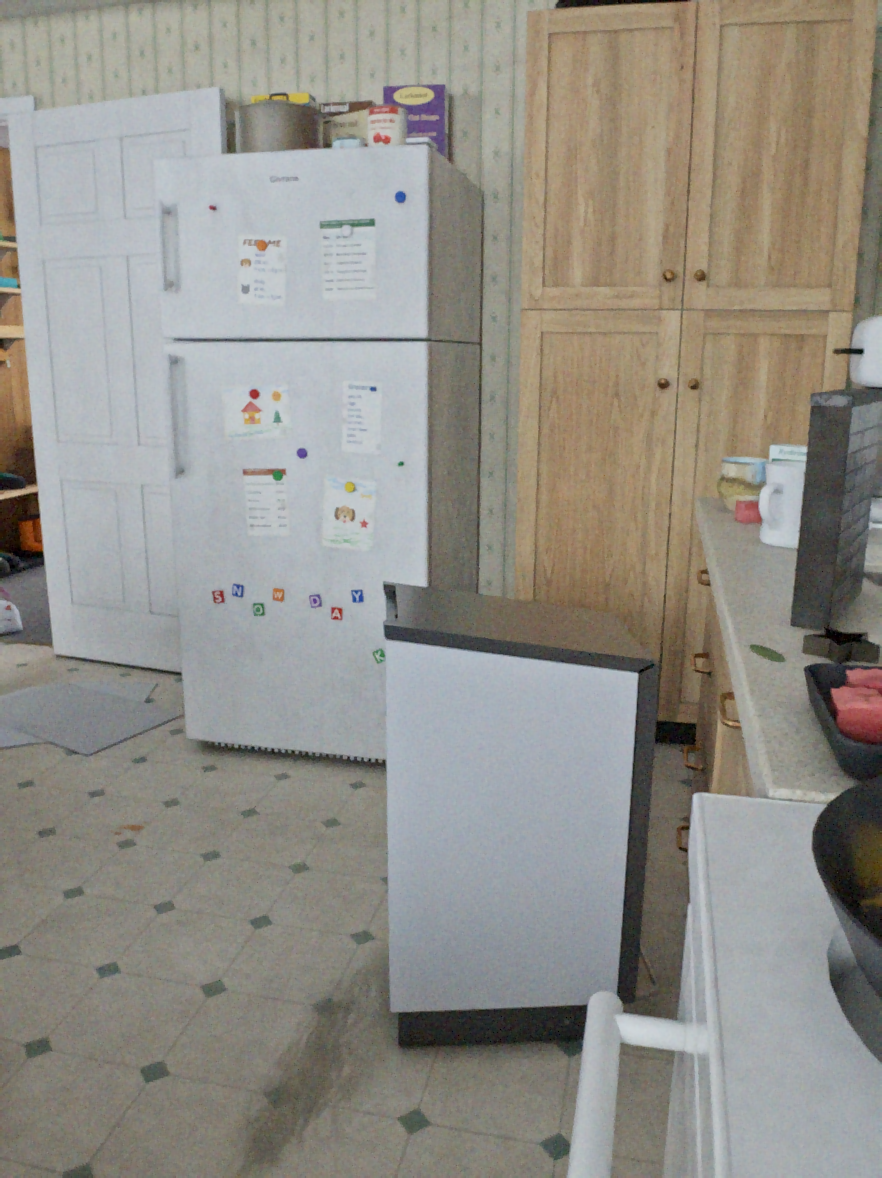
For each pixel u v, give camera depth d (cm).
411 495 251.7
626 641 155.9
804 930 46.7
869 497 107.6
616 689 147.9
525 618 160.2
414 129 286.5
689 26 239.9
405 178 232.5
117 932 195.9
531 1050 163.3
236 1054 161.6
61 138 320.5
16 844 230.7
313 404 251.7
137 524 345.9
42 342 342.7
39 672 356.3
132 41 316.9
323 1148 142.0
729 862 53.1
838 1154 33.1
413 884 154.0
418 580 257.0
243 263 246.6
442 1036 163.2
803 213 245.4
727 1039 39.1
